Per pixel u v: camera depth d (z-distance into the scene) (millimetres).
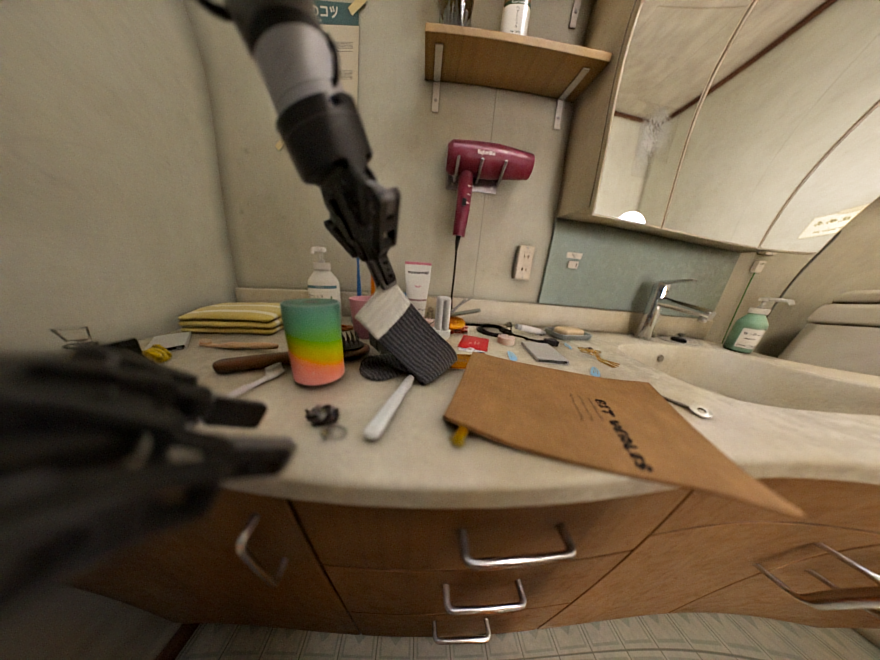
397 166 496
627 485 159
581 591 304
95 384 71
